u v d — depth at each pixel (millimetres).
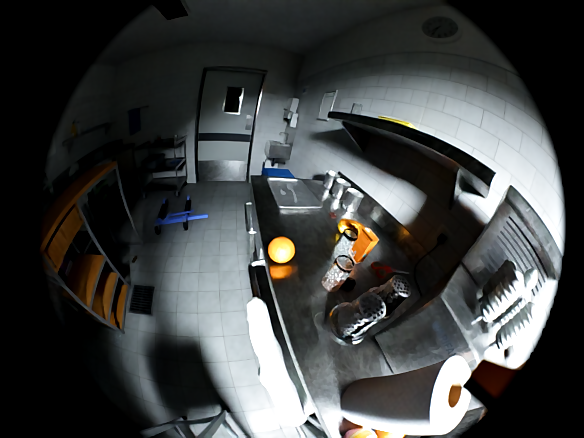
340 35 750
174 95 1247
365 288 436
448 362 72
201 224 1637
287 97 1991
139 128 1181
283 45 1231
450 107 309
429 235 521
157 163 1525
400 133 384
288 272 426
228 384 544
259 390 573
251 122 2133
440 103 346
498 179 198
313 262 479
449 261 419
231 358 711
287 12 476
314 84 1360
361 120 537
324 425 113
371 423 71
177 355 551
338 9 355
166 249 1195
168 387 310
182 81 1159
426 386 62
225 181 2636
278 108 2079
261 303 386
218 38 837
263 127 2218
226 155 2339
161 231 1331
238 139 2238
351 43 684
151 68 663
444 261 442
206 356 652
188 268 1152
